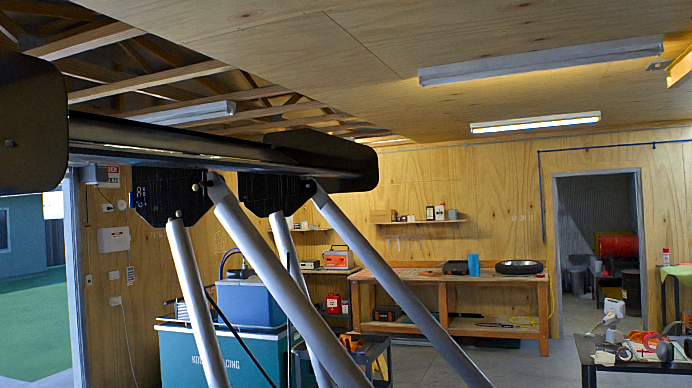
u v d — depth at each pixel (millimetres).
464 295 6089
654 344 2646
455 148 6120
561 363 4821
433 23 1926
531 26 2003
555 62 2334
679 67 2573
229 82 5077
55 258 16550
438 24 1939
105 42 1910
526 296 5791
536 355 5120
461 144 6089
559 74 2866
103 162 725
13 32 2156
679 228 5136
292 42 2070
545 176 5679
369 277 5791
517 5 1768
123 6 1584
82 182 4055
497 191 5919
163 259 5017
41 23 3835
